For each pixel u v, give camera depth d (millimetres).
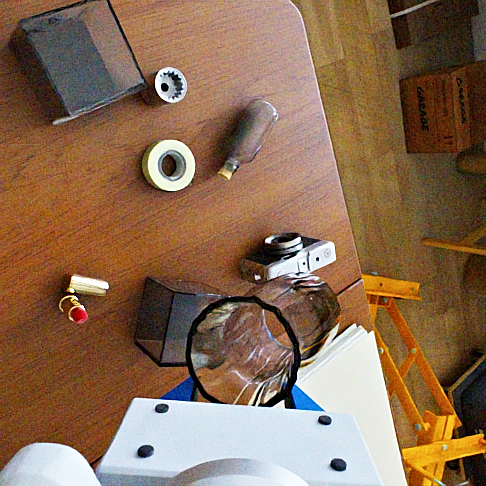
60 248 463
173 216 528
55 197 453
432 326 2187
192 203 539
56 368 480
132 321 519
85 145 461
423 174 1965
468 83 1665
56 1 427
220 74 533
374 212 1828
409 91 1762
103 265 491
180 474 157
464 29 1966
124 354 520
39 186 444
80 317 412
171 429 186
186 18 500
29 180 438
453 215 2140
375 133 1761
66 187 458
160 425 188
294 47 586
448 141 1710
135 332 523
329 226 669
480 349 2443
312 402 253
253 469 152
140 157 495
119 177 486
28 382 466
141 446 170
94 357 501
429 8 1720
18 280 446
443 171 2043
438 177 2028
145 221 510
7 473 126
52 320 470
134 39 472
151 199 509
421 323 2132
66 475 131
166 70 455
